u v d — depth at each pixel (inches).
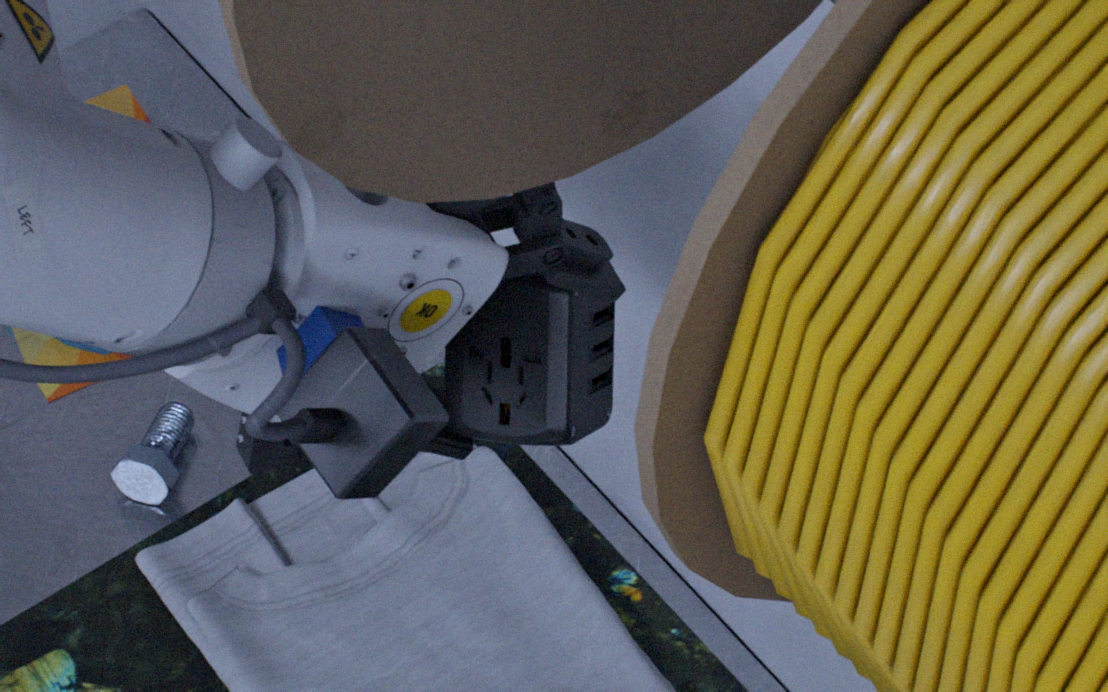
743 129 48.14
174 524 60.09
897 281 23.09
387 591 58.75
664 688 56.93
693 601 58.92
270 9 28.36
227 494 60.51
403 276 41.94
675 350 24.20
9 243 37.08
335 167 30.53
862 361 23.21
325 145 30.20
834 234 23.33
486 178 32.28
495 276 43.09
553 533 58.98
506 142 32.09
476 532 59.42
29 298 37.92
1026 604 22.52
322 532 59.81
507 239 58.30
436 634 58.02
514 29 30.90
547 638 57.93
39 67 38.25
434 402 40.84
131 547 59.78
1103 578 21.96
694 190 50.64
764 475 24.81
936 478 22.92
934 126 22.75
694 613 58.75
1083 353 21.95
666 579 59.24
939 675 24.10
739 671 57.95
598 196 53.90
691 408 24.97
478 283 42.98
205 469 61.01
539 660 57.58
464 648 57.80
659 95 33.31
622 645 57.43
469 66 30.83
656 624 58.50
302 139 29.91
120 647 58.39
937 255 22.75
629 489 59.46
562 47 31.62
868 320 23.19
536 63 31.51
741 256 23.90
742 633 58.35
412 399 40.47
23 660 58.25
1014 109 22.52
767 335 23.99
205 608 58.05
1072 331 21.90
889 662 24.53
